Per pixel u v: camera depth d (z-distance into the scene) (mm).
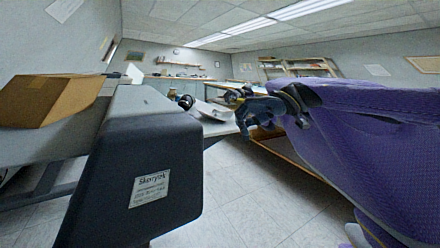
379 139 361
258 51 4794
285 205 894
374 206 314
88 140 319
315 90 291
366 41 2649
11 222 703
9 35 464
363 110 236
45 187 793
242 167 1234
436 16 1768
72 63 1120
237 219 788
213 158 1337
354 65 2672
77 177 1008
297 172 1215
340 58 2884
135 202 203
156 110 380
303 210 868
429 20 1887
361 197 337
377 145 353
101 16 1365
